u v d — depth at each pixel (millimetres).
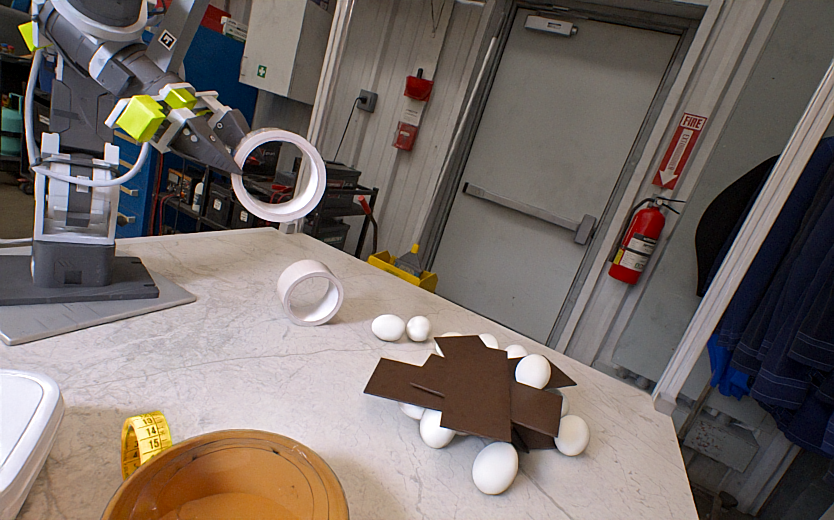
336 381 544
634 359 2091
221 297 660
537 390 511
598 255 2211
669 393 764
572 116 2391
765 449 2028
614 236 2166
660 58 2177
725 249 1610
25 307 484
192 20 387
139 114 336
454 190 2711
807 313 958
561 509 451
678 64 2090
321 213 2071
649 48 2192
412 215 2685
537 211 2485
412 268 2111
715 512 1783
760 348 1121
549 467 510
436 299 942
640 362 2081
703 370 1969
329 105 1013
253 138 408
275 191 2195
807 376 975
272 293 726
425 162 2600
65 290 523
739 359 1202
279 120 3050
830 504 1775
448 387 487
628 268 2021
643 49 2204
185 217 2933
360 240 2548
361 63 2705
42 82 2875
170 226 2858
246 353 543
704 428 1995
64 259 516
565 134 2419
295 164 2688
